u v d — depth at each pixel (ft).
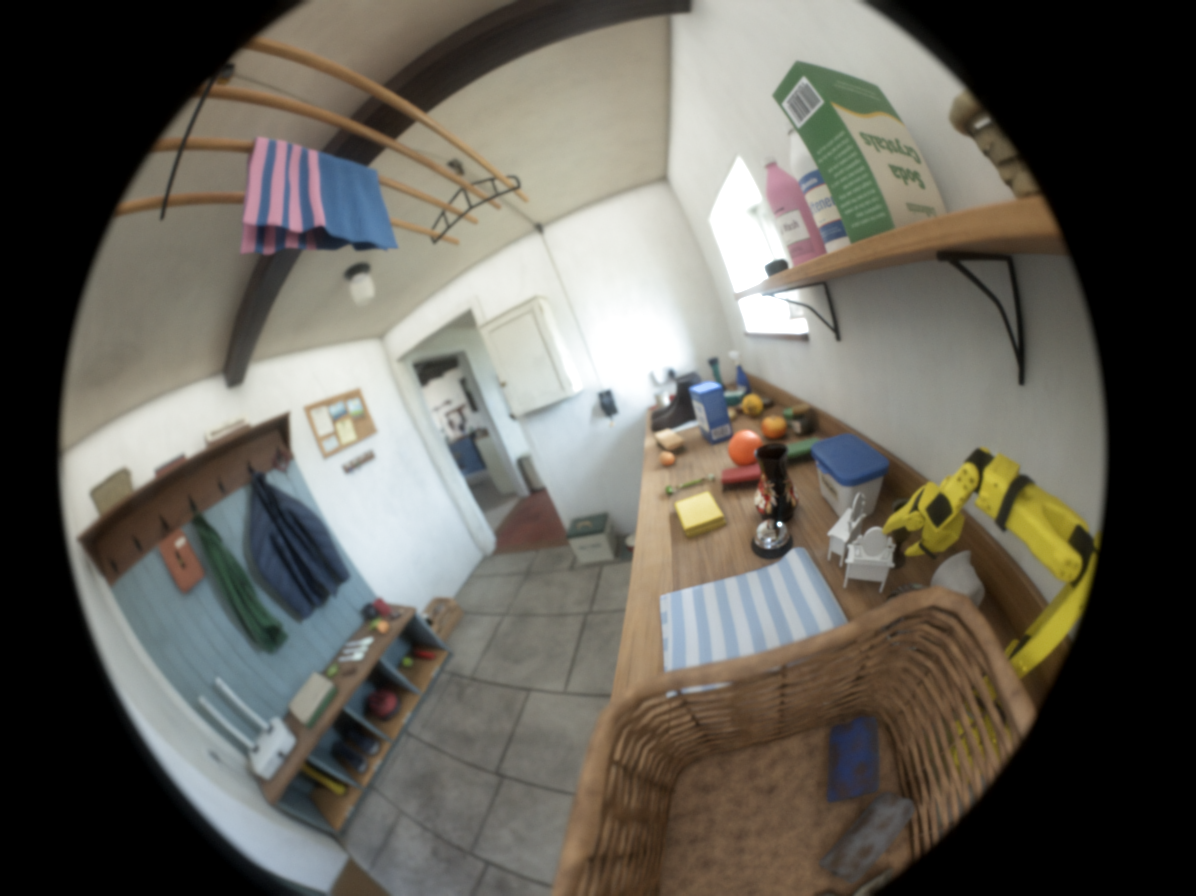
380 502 5.961
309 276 2.676
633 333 5.557
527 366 5.719
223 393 2.633
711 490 2.412
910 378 0.987
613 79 1.511
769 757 0.534
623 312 5.442
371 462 5.982
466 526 8.538
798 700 0.508
